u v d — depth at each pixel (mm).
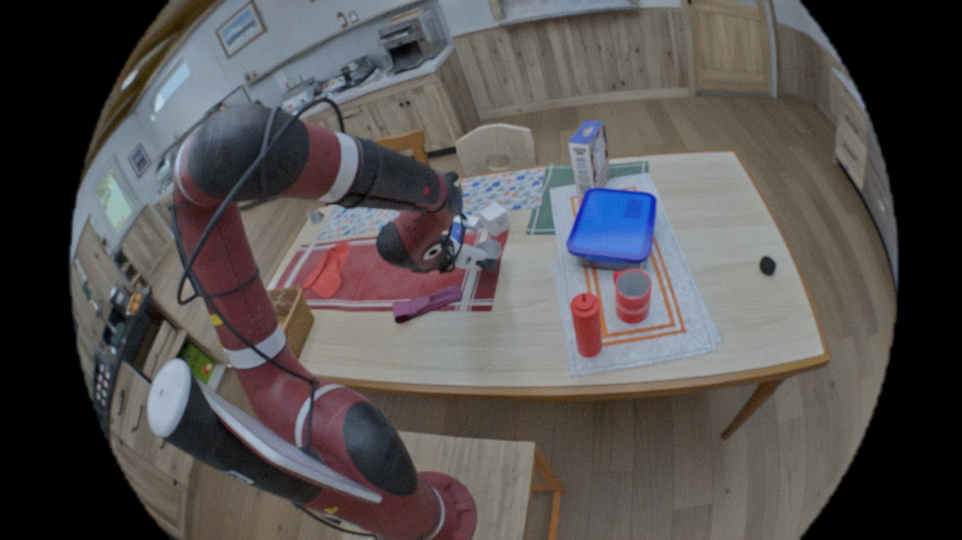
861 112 968
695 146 2317
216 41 2776
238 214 445
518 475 663
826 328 1166
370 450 421
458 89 2923
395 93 2680
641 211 894
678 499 1025
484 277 1000
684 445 1158
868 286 1123
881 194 1021
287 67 3129
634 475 1153
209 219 395
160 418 195
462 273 1033
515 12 2720
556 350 793
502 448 712
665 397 1317
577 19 2539
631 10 2355
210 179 281
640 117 2764
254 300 454
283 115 317
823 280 1319
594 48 2715
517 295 927
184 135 3848
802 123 2177
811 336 579
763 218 837
